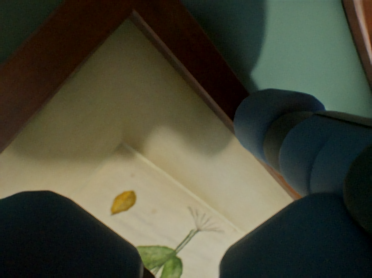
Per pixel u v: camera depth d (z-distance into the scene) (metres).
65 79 0.071
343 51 0.139
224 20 0.105
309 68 0.133
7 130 0.070
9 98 0.067
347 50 0.140
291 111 0.070
